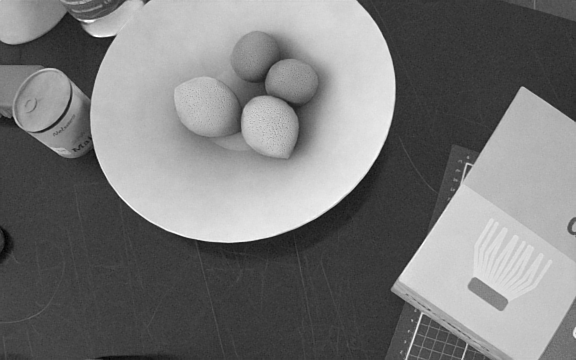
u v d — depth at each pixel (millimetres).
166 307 509
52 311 521
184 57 554
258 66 515
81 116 520
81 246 536
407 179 514
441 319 437
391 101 478
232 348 491
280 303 497
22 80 556
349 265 499
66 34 613
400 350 470
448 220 409
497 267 394
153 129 531
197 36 555
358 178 462
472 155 509
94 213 544
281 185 495
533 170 410
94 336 509
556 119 419
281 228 460
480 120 520
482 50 540
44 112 495
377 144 470
